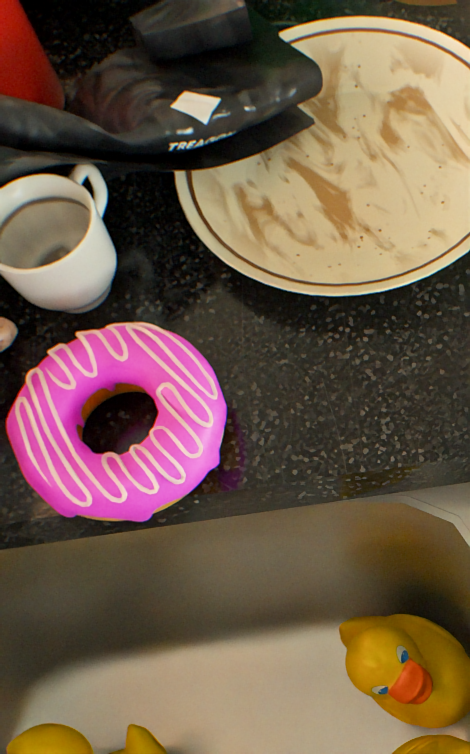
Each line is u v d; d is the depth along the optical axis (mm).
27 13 558
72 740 526
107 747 594
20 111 426
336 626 606
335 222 493
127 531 478
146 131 450
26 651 574
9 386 474
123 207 509
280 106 488
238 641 605
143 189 512
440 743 543
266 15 551
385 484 469
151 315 485
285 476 452
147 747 544
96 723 599
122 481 416
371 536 516
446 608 581
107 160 449
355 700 599
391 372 469
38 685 594
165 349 436
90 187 494
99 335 439
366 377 469
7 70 478
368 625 568
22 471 434
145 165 457
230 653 607
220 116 468
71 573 511
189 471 427
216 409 437
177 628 594
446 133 510
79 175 459
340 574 561
